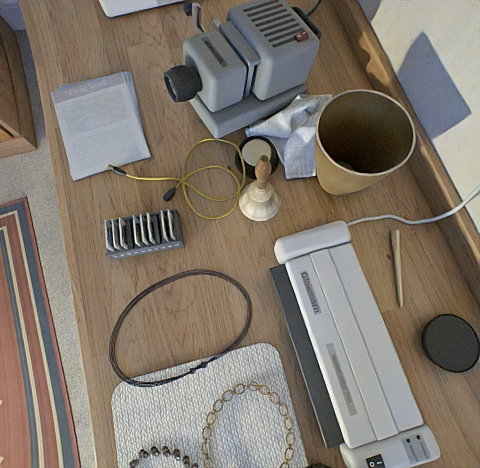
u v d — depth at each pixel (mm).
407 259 600
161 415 522
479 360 552
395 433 463
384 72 647
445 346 533
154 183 639
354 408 472
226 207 626
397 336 562
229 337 559
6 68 1491
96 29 744
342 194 602
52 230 1403
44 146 1516
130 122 671
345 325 503
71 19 751
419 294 582
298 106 628
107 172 645
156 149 660
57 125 674
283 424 520
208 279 587
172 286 583
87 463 1166
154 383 533
